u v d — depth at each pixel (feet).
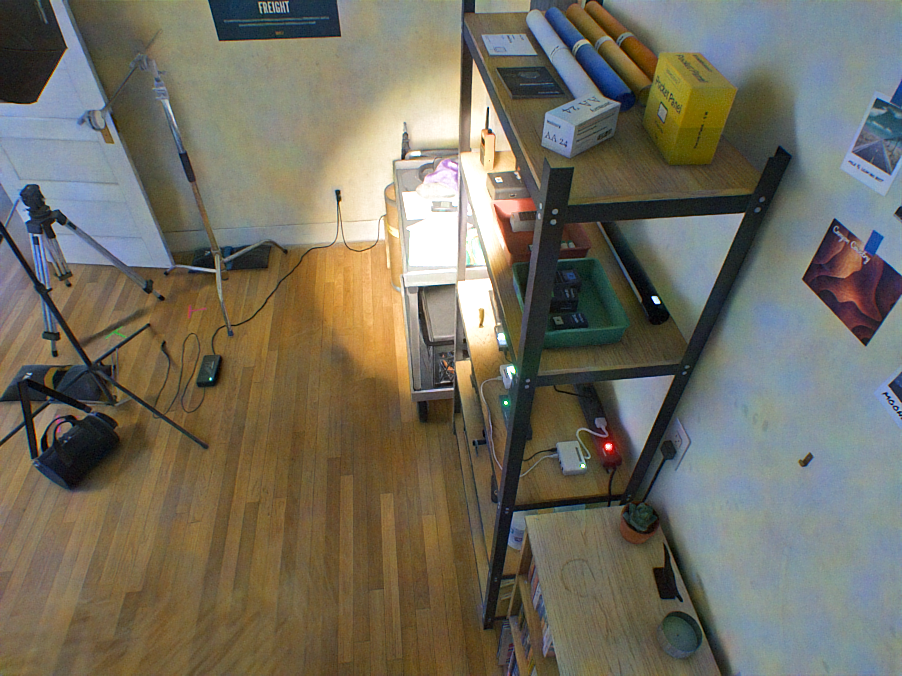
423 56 9.992
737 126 3.227
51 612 6.936
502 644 6.138
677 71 2.857
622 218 2.866
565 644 3.861
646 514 4.195
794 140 2.790
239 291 11.223
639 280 4.096
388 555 7.488
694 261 3.797
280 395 9.374
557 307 3.957
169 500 8.012
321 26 9.461
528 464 5.053
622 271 4.365
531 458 5.097
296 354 10.035
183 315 10.715
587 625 3.949
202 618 6.907
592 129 3.024
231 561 7.407
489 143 5.248
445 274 6.886
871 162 2.357
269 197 11.522
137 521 7.784
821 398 2.746
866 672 2.601
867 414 2.482
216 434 8.812
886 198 2.303
